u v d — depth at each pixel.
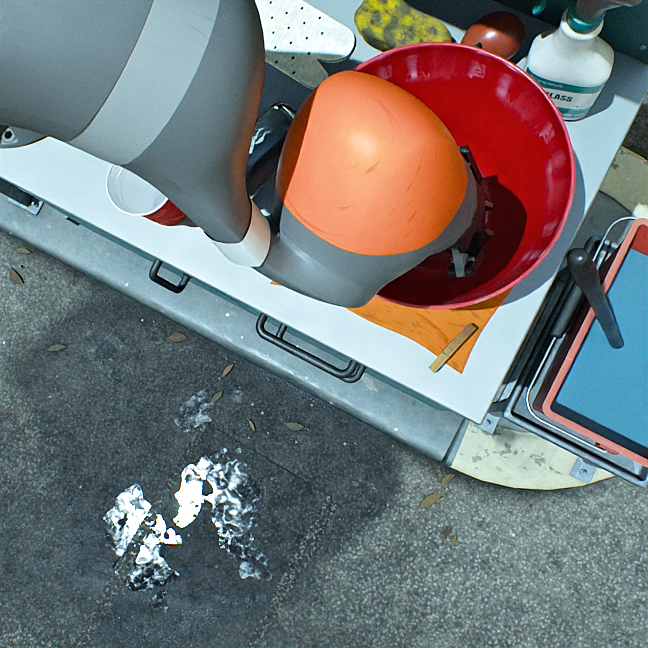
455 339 0.839
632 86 0.871
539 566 1.689
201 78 0.373
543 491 1.709
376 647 1.708
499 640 1.679
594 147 0.867
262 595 1.751
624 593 1.660
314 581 1.744
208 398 1.831
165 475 1.818
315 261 0.504
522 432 1.589
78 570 1.813
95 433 1.853
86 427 1.858
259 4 0.932
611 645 1.650
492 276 0.789
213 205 0.442
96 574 1.807
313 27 0.921
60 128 0.380
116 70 0.354
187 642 1.758
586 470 1.557
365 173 0.447
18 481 1.861
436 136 0.456
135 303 1.885
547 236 0.731
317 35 0.919
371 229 0.470
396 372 0.861
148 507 1.813
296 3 0.928
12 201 1.794
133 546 1.802
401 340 0.865
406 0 0.919
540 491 1.710
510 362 0.847
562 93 0.804
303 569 1.747
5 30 0.329
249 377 1.825
